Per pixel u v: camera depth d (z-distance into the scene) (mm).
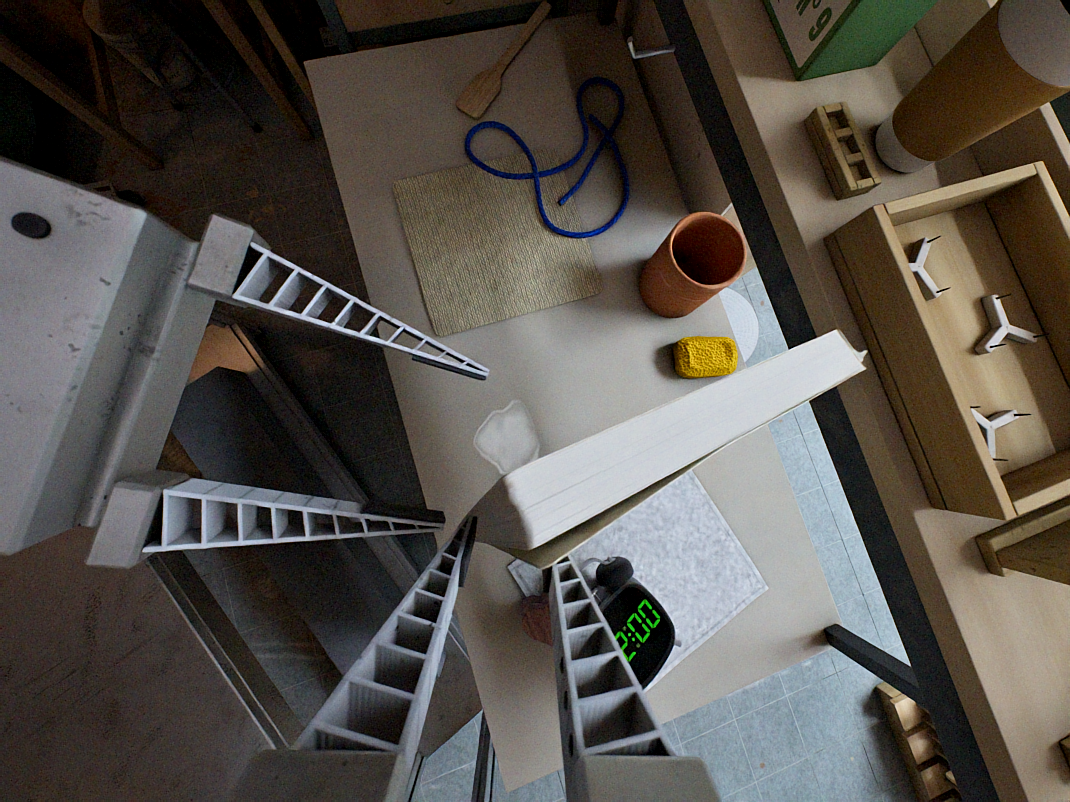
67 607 469
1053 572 192
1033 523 220
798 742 1279
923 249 230
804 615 537
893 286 207
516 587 505
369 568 1020
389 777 60
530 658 495
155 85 1362
